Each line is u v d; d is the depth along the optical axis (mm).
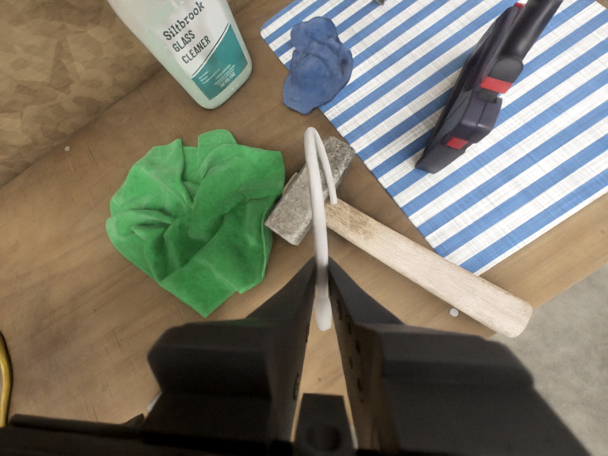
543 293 218
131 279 290
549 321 946
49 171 341
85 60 286
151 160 292
